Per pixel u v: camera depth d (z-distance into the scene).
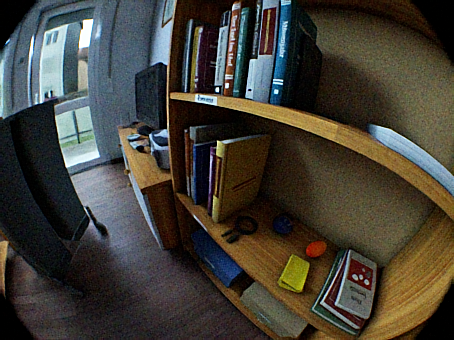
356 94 0.245
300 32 0.148
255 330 0.425
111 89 1.164
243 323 0.459
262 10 0.145
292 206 0.492
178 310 0.488
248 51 0.207
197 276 0.664
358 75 0.221
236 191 0.435
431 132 0.101
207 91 0.353
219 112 0.528
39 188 0.325
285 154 0.463
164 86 0.756
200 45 0.278
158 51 1.043
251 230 0.423
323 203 0.397
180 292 0.572
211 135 0.439
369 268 0.227
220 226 0.439
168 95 0.378
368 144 0.098
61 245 0.390
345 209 0.342
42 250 0.251
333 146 0.336
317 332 0.270
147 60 1.265
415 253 0.118
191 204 0.510
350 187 0.321
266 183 0.559
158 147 0.566
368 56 0.177
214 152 0.357
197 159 0.421
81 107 1.061
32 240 0.209
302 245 0.386
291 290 0.260
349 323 0.137
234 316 0.491
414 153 0.064
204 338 0.383
